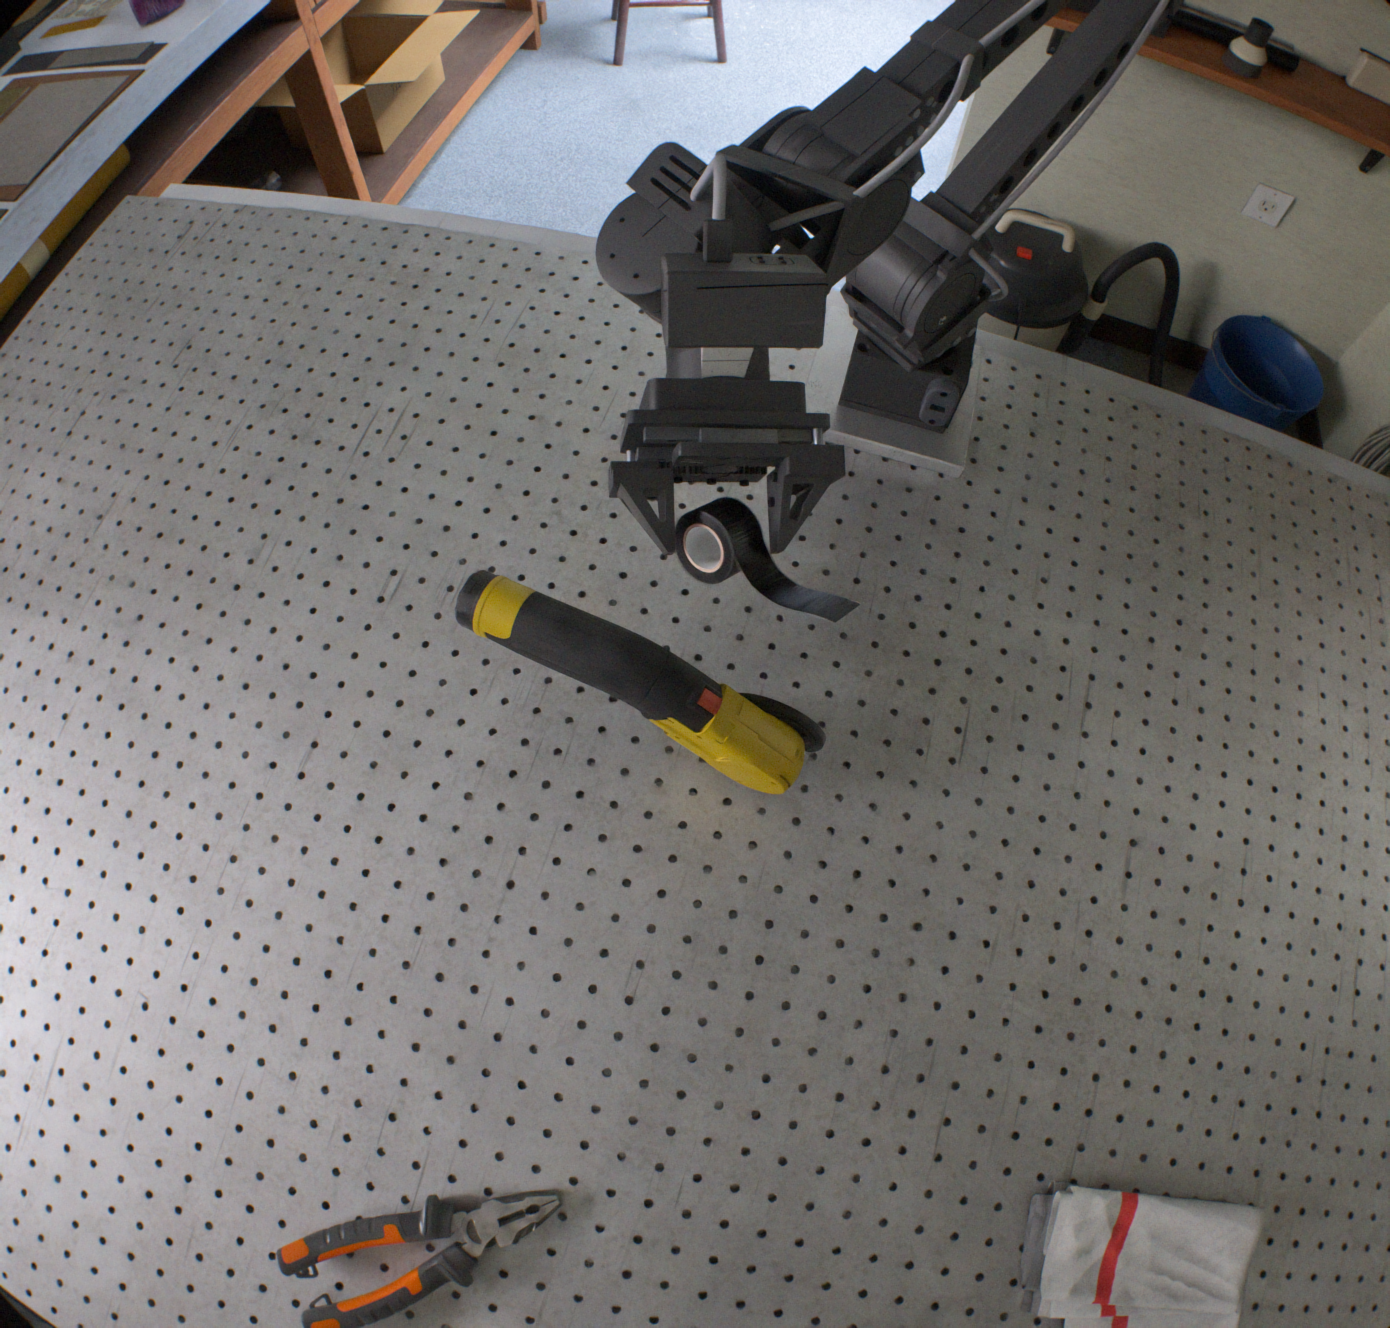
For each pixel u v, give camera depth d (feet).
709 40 7.547
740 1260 1.566
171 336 2.434
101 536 2.142
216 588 2.095
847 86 1.296
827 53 7.547
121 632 2.034
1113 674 2.115
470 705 2.007
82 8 3.405
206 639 2.038
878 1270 1.564
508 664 2.051
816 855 1.909
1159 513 2.319
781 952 1.823
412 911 1.816
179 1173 1.549
